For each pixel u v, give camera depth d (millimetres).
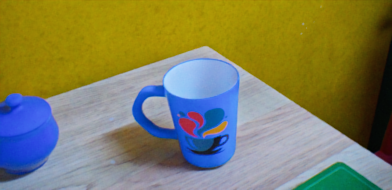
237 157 556
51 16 653
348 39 1112
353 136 1317
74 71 709
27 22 636
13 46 638
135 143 583
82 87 705
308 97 1110
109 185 519
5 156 506
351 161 548
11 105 516
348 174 520
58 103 667
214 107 486
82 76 720
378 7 1133
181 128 515
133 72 743
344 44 1111
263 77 981
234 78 531
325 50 1075
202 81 567
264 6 898
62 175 535
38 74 676
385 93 1285
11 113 522
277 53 977
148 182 522
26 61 657
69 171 540
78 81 720
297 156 557
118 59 747
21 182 526
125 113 642
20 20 629
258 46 934
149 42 770
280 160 551
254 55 937
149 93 538
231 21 862
